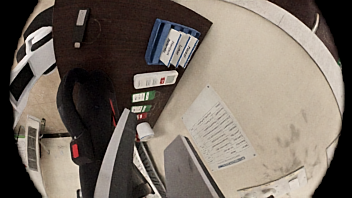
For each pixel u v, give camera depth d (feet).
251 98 0.740
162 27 0.650
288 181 0.284
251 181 0.650
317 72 0.207
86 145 0.306
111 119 0.533
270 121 0.597
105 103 0.550
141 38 0.718
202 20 0.798
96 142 0.359
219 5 0.791
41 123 1.808
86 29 0.416
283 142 0.473
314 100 0.254
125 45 0.695
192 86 1.302
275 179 0.434
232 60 0.845
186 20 0.747
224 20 0.808
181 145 0.190
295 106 0.411
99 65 0.689
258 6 0.465
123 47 0.699
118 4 0.416
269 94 0.603
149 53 0.771
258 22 0.545
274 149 0.534
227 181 0.898
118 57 0.742
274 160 0.509
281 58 0.473
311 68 0.254
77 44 0.430
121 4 0.427
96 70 0.650
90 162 0.287
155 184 2.882
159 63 0.898
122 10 0.466
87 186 0.204
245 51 0.724
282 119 0.507
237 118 0.859
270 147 0.570
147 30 0.686
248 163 0.726
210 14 0.917
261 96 0.663
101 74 0.653
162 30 0.656
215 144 1.065
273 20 0.414
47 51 0.444
